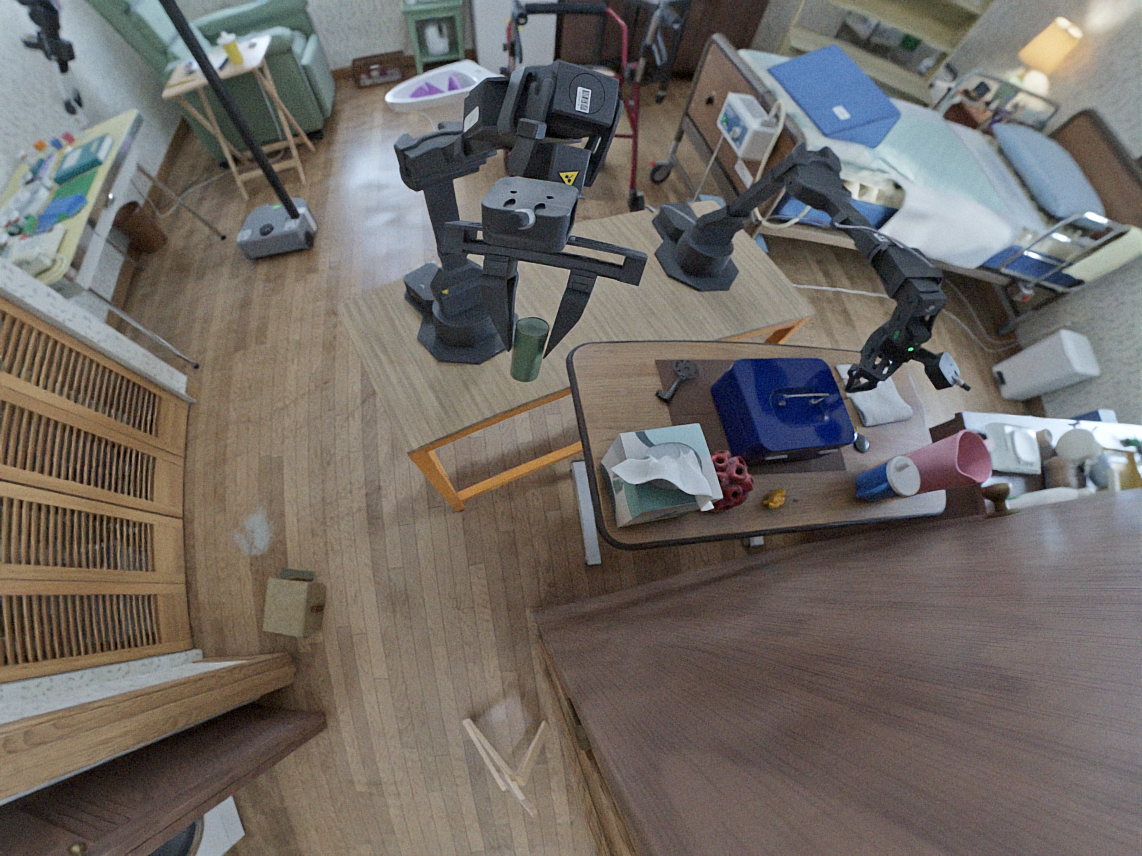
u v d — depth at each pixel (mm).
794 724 156
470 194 1489
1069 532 243
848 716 144
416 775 1357
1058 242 809
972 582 237
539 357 338
